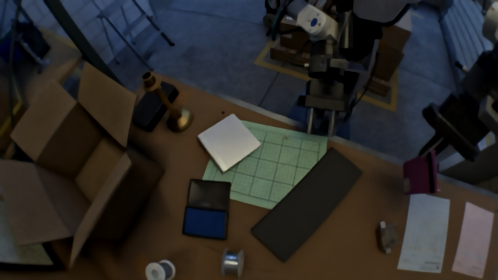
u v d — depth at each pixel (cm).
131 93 34.7
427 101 166.2
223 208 44.6
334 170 46.6
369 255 37.2
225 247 39.9
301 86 178.4
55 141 38.3
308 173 46.5
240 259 34.7
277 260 38.2
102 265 34.0
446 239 35.9
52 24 124.6
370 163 50.0
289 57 185.7
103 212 31.6
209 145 52.1
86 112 46.8
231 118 57.8
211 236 40.1
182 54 208.1
